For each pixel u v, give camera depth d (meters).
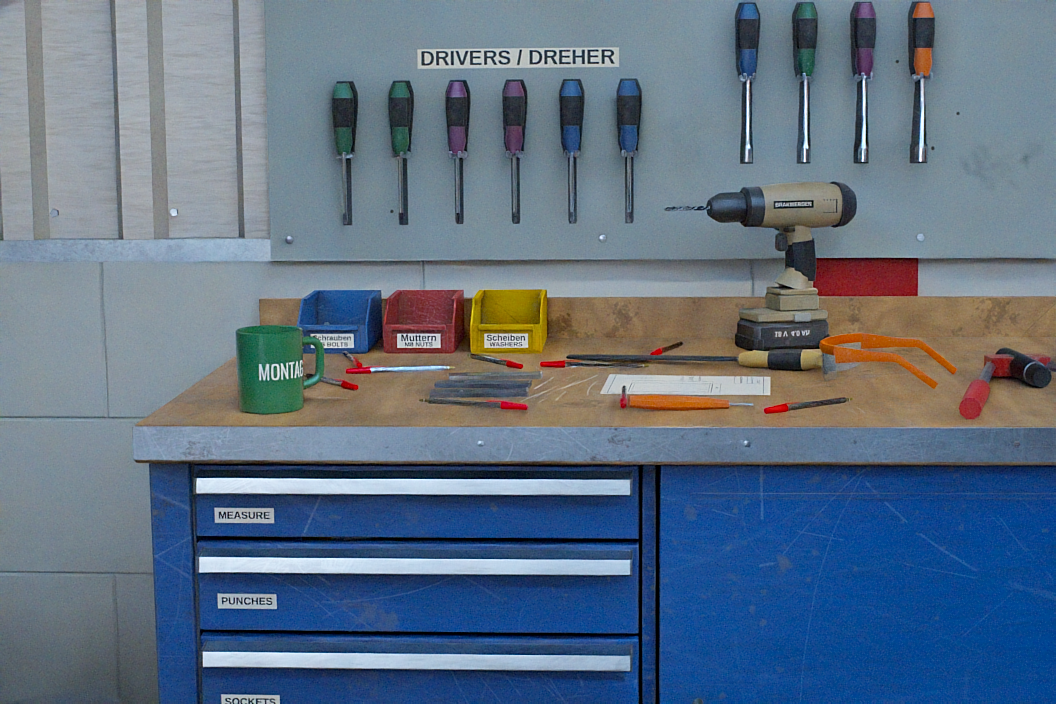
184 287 2.926
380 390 2.400
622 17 2.811
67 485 2.981
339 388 2.419
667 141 2.833
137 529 2.985
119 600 3.003
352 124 2.828
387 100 2.848
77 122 2.935
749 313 2.722
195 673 2.254
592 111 2.833
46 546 2.997
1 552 3.003
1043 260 2.847
